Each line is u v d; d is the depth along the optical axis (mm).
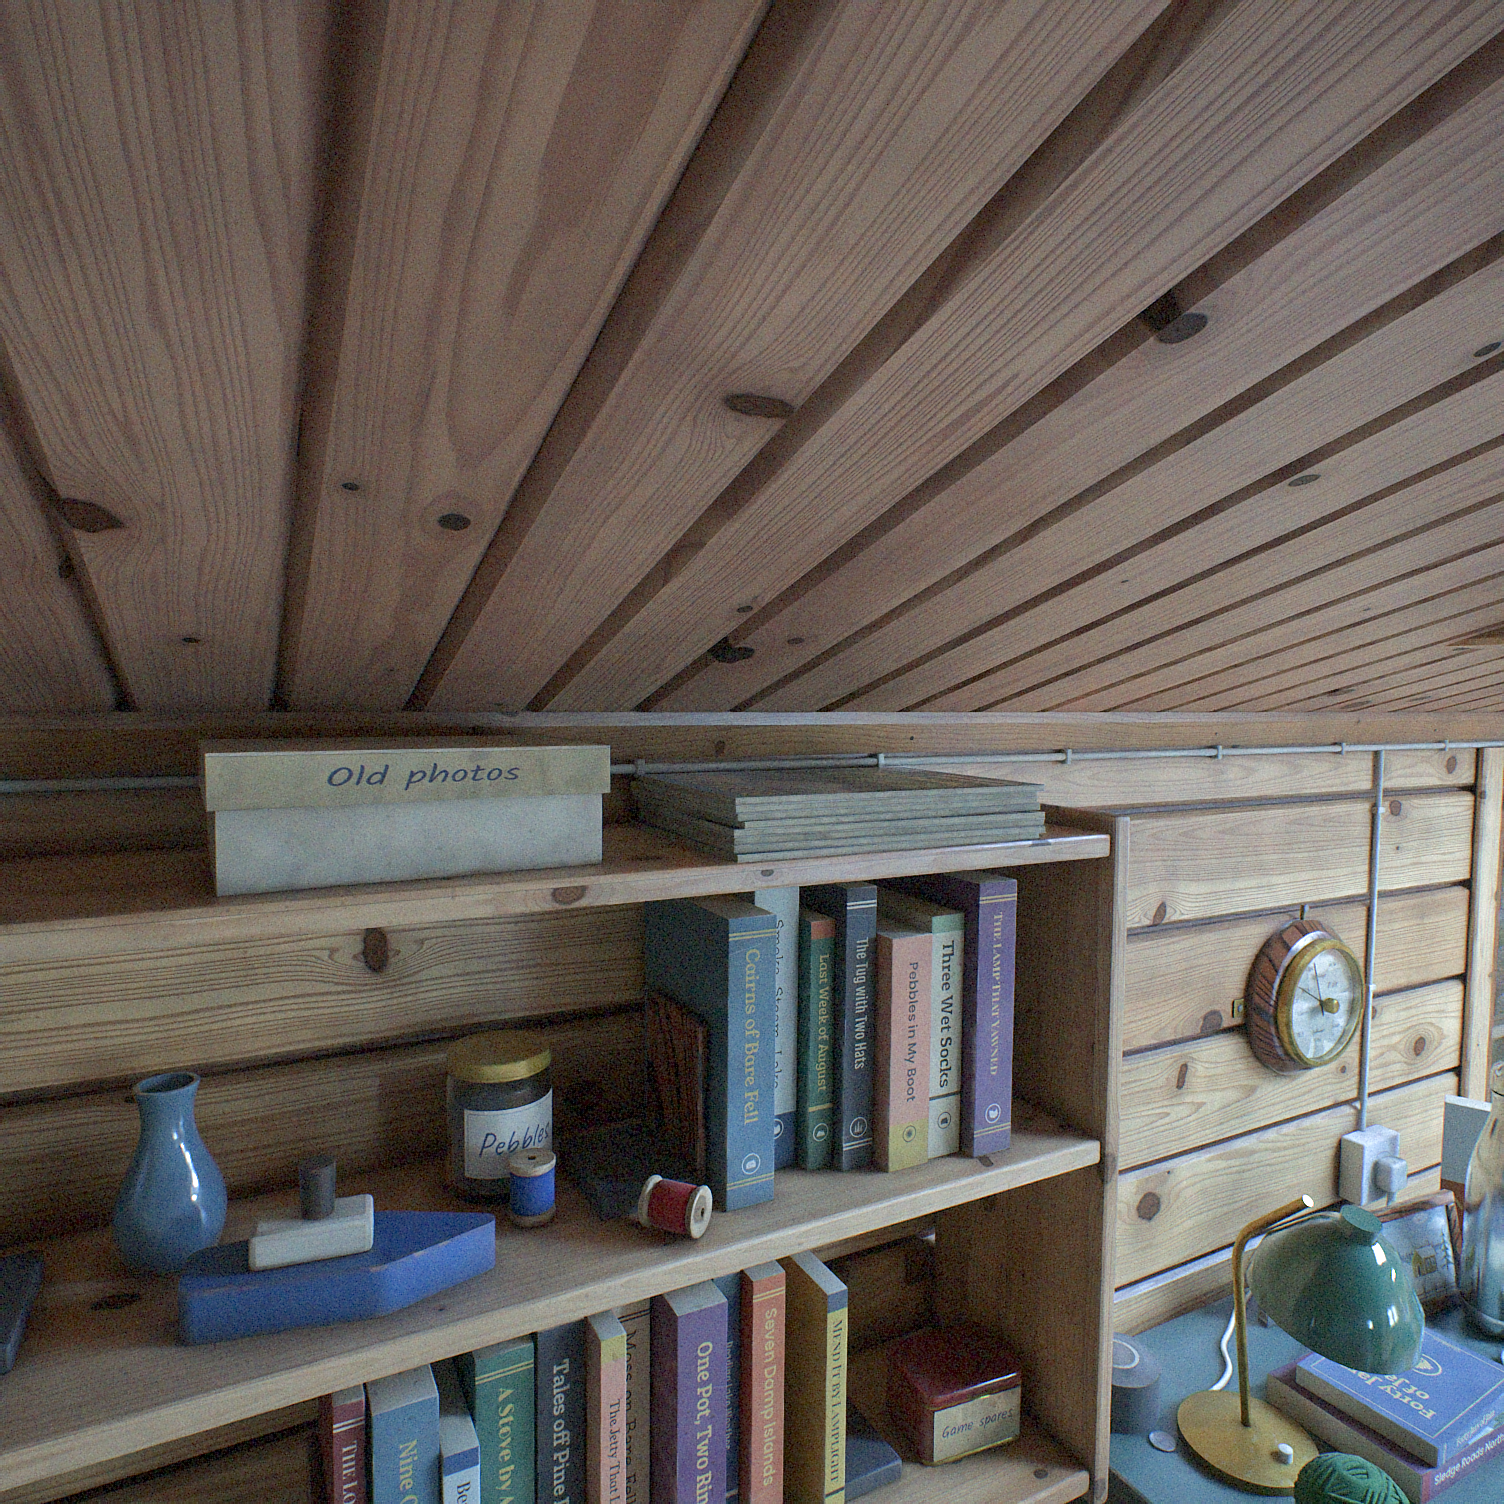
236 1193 684
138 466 350
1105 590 627
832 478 427
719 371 337
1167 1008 1130
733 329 315
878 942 733
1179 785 1119
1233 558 609
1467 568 679
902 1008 725
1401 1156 1383
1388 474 498
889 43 220
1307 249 311
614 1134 752
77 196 233
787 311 310
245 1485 699
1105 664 825
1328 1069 1287
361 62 214
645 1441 690
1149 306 343
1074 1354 817
